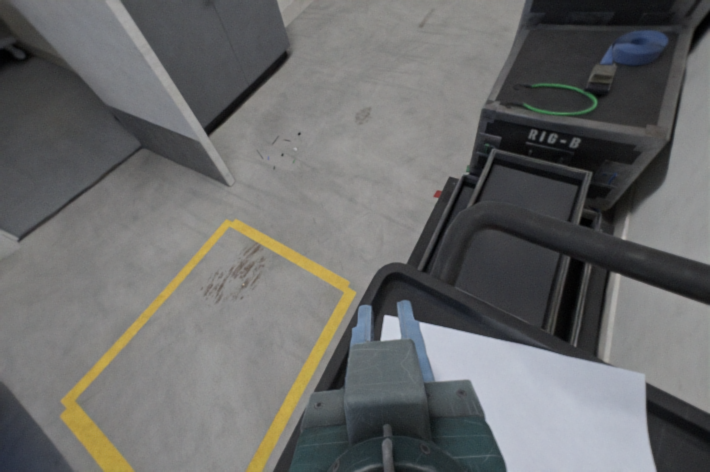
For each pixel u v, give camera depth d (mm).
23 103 2560
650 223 1033
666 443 260
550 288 874
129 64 1332
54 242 1727
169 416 1163
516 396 284
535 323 831
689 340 697
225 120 2126
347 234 1466
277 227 1556
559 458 260
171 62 1705
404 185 1574
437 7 2487
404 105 1920
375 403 112
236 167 1851
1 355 1413
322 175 1706
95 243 1682
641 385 257
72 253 1667
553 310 804
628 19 1312
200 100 1896
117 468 1108
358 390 116
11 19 2683
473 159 1328
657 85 1064
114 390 1249
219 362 1235
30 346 1414
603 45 1216
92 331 1403
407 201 1516
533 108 1094
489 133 1206
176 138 1650
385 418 113
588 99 1083
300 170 1754
